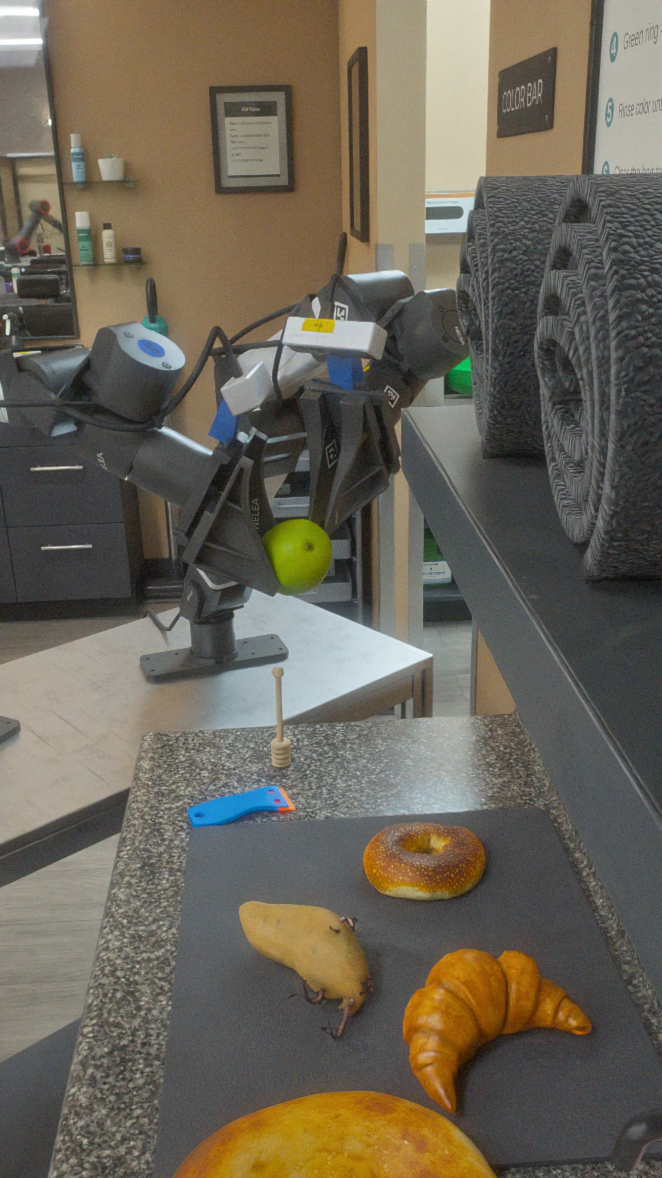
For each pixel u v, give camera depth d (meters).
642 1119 0.339
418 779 1.044
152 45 3.403
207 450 0.888
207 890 0.882
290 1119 0.620
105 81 3.433
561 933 0.821
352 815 0.988
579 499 0.234
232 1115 0.669
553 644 0.198
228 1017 0.748
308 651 1.474
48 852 1.109
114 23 3.373
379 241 2.565
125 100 3.458
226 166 3.540
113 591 3.666
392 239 2.565
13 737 1.267
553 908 0.849
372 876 0.869
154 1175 0.630
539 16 1.021
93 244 3.617
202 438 3.891
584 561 0.219
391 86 2.439
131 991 0.780
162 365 0.826
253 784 1.043
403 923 0.837
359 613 3.138
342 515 0.950
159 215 3.595
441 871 0.854
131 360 0.816
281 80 3.464
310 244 3.661
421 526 2.843
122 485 3.567
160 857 0.934
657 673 0.185
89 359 0.855
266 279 3.695
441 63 3.475
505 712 1.330
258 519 0.945
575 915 0.840
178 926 0.847
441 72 3.485
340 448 0.972
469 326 0.336
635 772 0.155
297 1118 0.620
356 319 0.980
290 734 1.135
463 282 0.323
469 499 0.286
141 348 0.830
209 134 3.511
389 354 0.956
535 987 0.714
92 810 1.131
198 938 0.826
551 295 0.229
